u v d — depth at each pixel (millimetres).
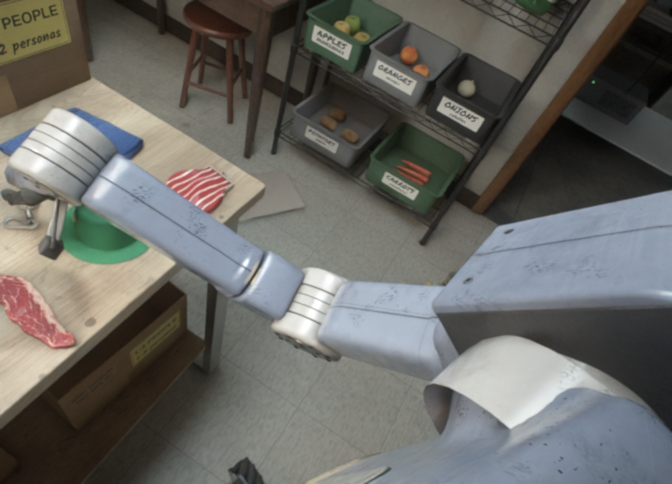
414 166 2131
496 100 1869
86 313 574
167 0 2436
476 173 2187
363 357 453
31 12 685
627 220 237
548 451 152
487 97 1879
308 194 2058
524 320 229
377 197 2180
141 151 776
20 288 561
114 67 2237
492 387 214
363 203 2125
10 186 659
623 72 3634
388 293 421
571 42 1653
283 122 2342
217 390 1398
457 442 222
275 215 1915
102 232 610
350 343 427
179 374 1203
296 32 1685
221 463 1274
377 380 1574
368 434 1445
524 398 204
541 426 172
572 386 203
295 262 1795
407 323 382
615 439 160
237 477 1082
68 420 1021
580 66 1673
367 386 1549
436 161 2196
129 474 1196
